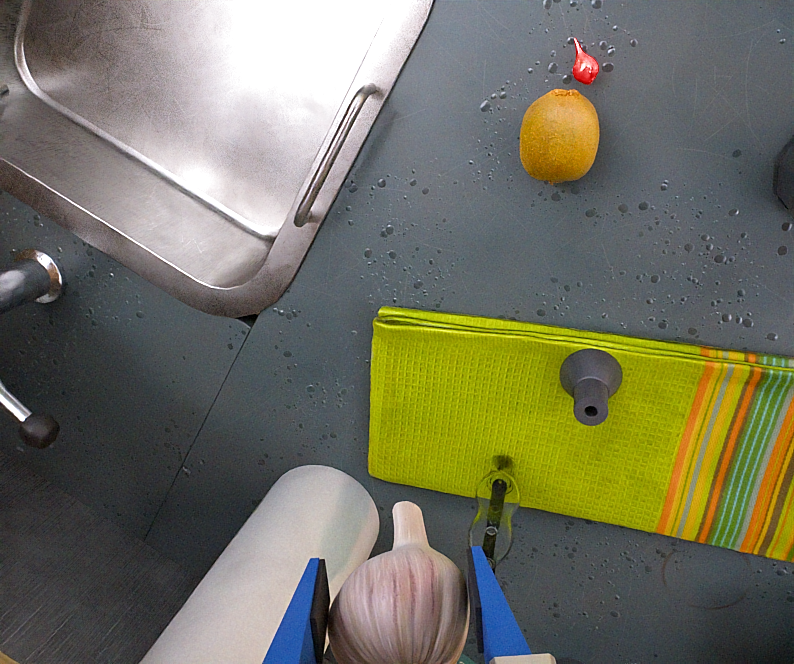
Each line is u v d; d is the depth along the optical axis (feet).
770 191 1.474
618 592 1.914
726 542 1.735
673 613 1.894
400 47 1.545
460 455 1.837
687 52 1.423
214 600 1.519
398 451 1.872
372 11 1.888
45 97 2.218
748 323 1.580
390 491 1.985
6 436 2.285
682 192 1.518
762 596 1.810
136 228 1.937
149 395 2.079
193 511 2.197
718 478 1.690
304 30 1.950
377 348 1.767
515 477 1.816
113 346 2.048
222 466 2.104
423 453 1.859
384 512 2.016
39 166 1.950
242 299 1.870
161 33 2.055
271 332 1.898
